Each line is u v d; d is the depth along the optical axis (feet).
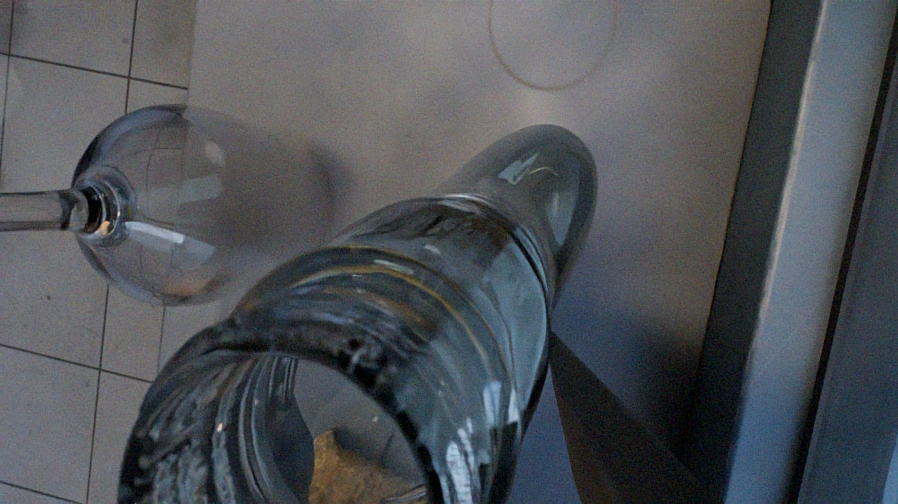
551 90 0.907
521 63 0.909
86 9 4.716
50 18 4.760
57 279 4.930
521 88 0.912
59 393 5.010
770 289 0.725
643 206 0.903
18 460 5.109
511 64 0.911
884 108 0.675
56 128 4.826
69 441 5.034
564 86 0.904
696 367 0.912
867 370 0.699
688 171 0.891
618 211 0.908
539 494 0.958
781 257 0.720
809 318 0.721
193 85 0.977
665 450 0.258
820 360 0.722
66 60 4.770
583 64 0.898
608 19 0.889
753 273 0.762
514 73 0.912
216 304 1.002
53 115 4.821
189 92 0.979
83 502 5.063
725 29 0.870
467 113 0.925
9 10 4.798
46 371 5.009
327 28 0.942
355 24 0.936
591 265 0.920
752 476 0.744
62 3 4.737
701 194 0.891
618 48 0.890
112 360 4.926
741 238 0.825
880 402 0.700
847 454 0.709
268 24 0.954
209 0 0.963
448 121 0.930
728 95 0.876
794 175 0.711
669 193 0.897
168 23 4.640
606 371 0.929
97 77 4.748
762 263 0.739
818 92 0.700
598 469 0.259
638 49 0.887
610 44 0.891
